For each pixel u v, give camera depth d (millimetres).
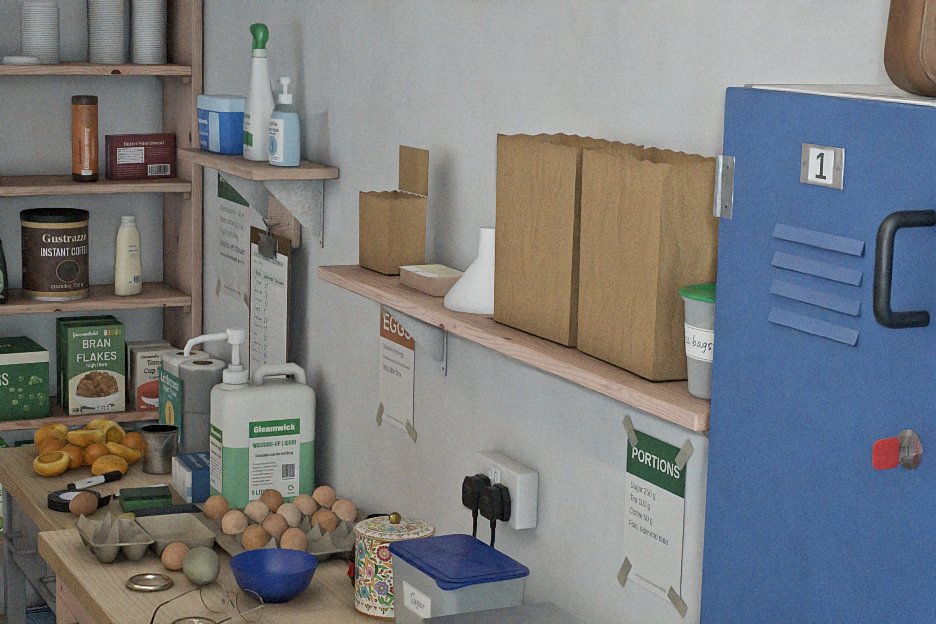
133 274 4192
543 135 2541
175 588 2956
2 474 3847
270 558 2981
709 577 1553
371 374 3346
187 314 4247
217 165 3540
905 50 1340
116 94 4294
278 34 3692
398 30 3161
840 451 1382
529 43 2735
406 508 3234
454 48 2966
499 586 2918
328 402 3546
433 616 2634
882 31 2002
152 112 4338
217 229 4101
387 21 3201
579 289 2349
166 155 4241
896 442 1302
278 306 3646
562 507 2716
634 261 2205
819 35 2103
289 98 3430
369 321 3342
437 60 3026
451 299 2652
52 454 3814
